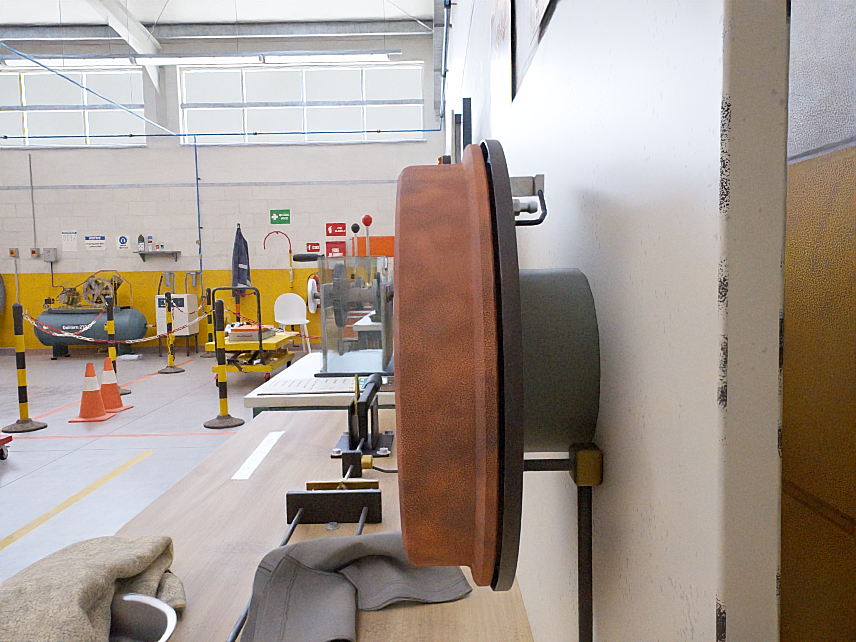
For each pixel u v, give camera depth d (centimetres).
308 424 148.3
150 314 1041.7
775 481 20.0
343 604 64.4
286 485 106.2
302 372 210.6
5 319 1042.8
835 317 39.1
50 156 1025.3
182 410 600.3
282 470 114.3
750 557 20.2
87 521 334.0
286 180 1026.8
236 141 1032.8
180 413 587.6
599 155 33.5
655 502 25.9
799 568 43.6
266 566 69.4
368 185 1027.1
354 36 1008.7
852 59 37.2
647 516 26.9
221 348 534.2
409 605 67.5
